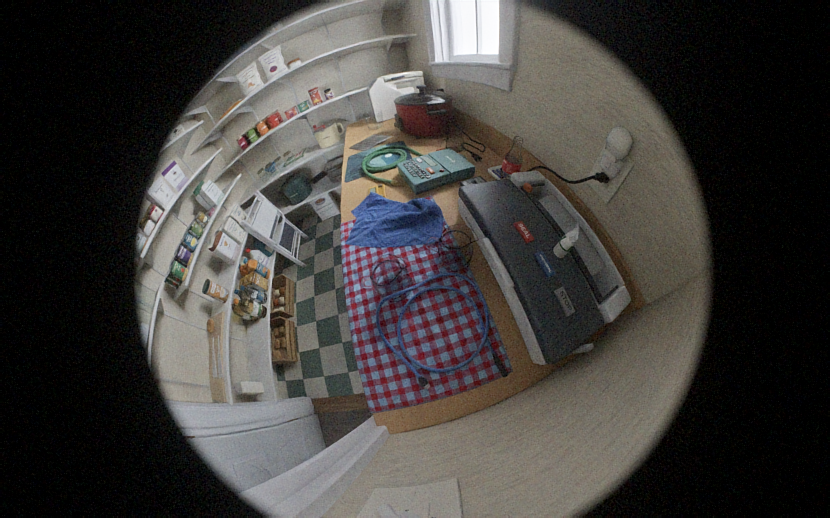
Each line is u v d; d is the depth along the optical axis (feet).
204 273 2.097
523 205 1.036
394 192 1.616
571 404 0.406
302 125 3.270
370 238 1.375
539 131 1.110
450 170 1.497
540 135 1.128
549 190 1.123
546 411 0.468
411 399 0.863
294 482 0.205
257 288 3.295
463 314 1.058
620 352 0.461
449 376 0.906
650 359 0.239
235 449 0.735
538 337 0.726
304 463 0.348
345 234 1.433
